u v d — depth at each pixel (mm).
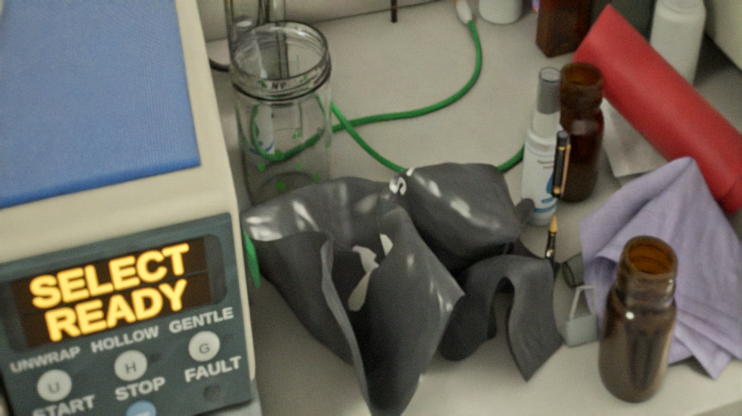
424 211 652
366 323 627
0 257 459
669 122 726
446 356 628
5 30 601
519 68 911
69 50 584
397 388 584
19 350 478
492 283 611
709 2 873
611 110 827
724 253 685
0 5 632
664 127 728
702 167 726
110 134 520
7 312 465
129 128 524
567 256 717
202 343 513
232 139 825
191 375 525
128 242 469
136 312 490
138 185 491
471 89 884
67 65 571
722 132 724
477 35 942
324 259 588
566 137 584
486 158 806
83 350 492
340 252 677
